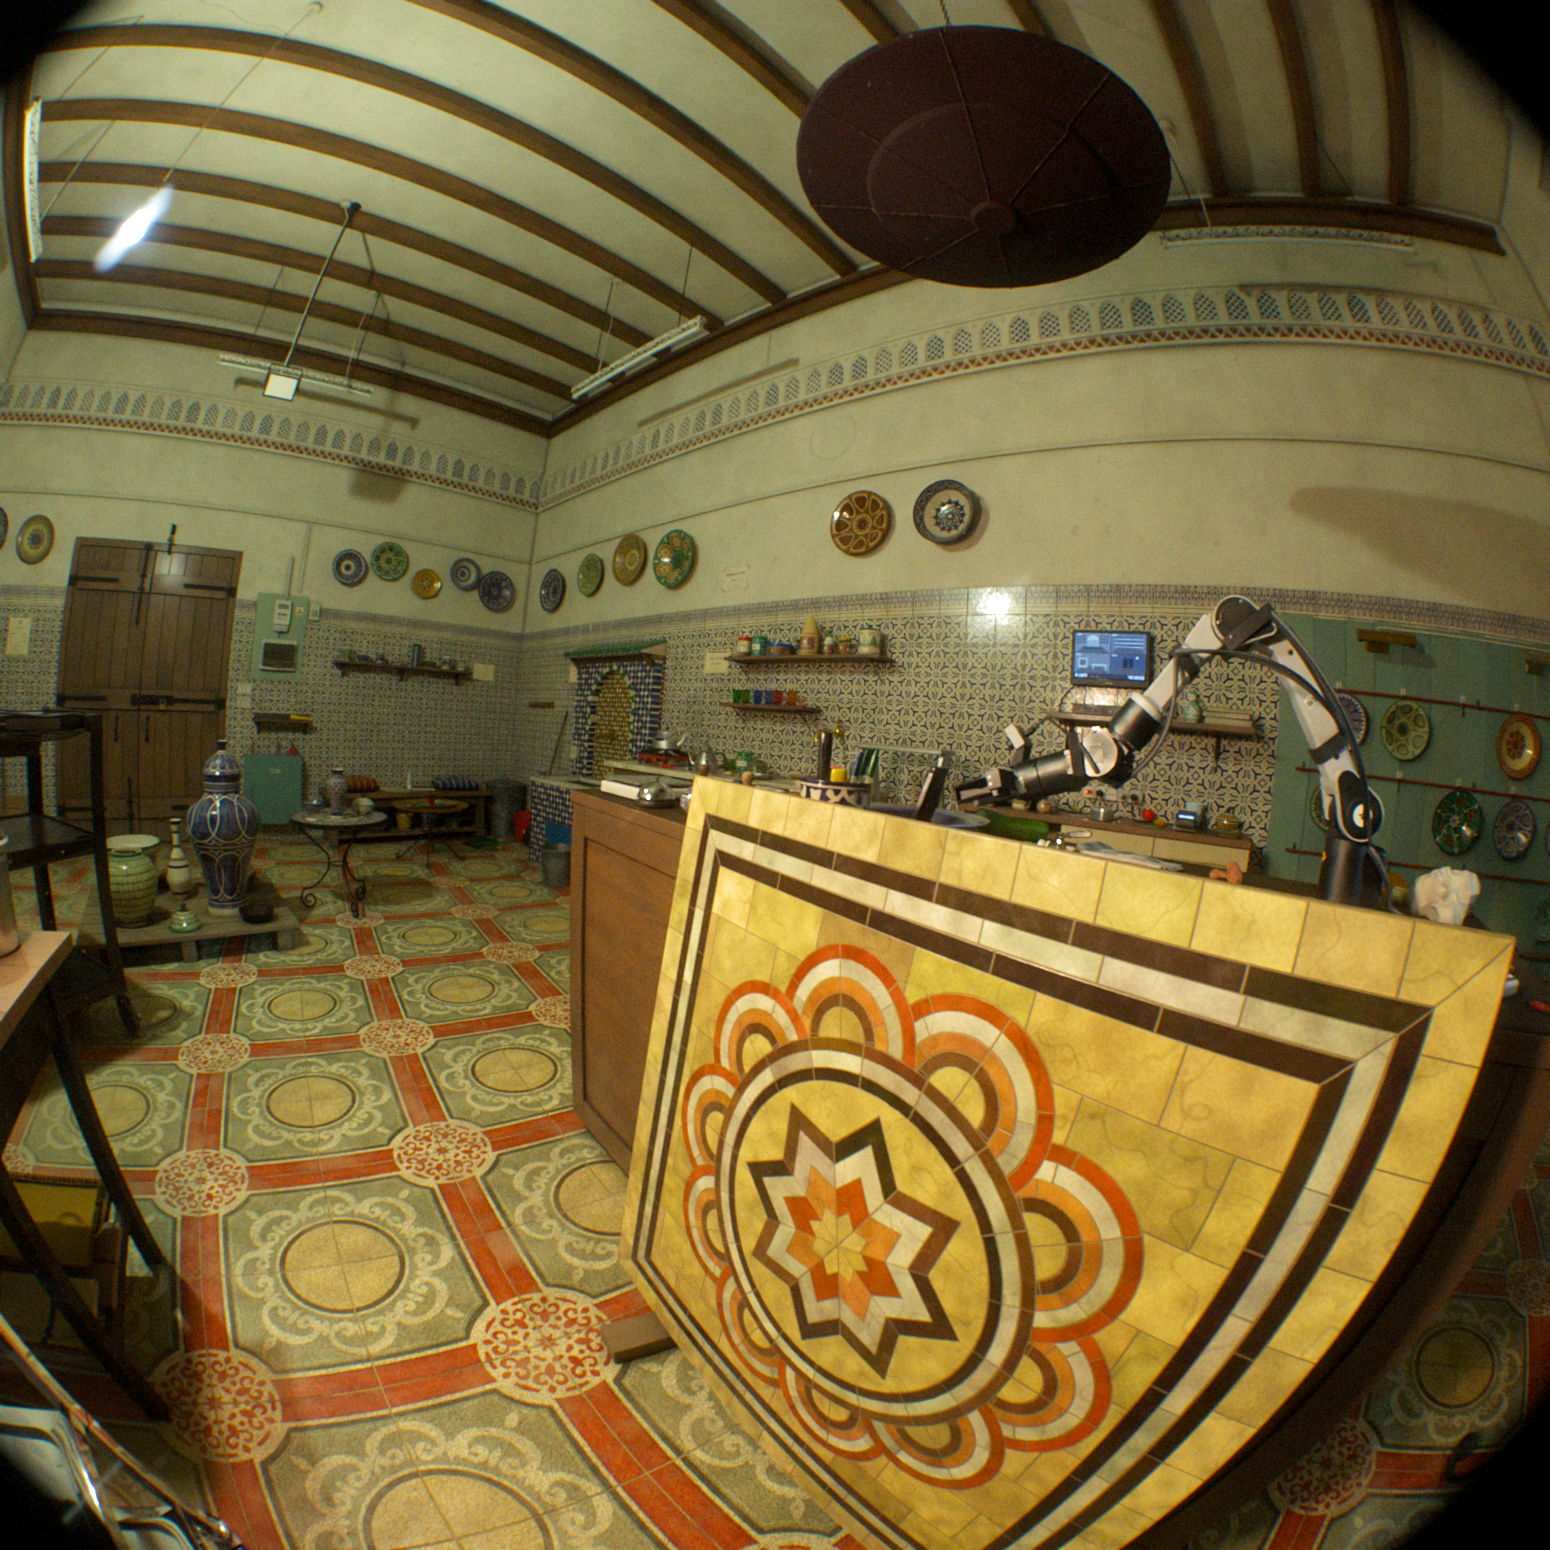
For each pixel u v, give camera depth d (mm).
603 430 4902
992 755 2772
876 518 3135
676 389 4272
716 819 907
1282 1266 223
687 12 1180
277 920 2214
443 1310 765
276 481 3640
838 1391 492
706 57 1520
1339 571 1683
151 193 1234
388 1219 964
